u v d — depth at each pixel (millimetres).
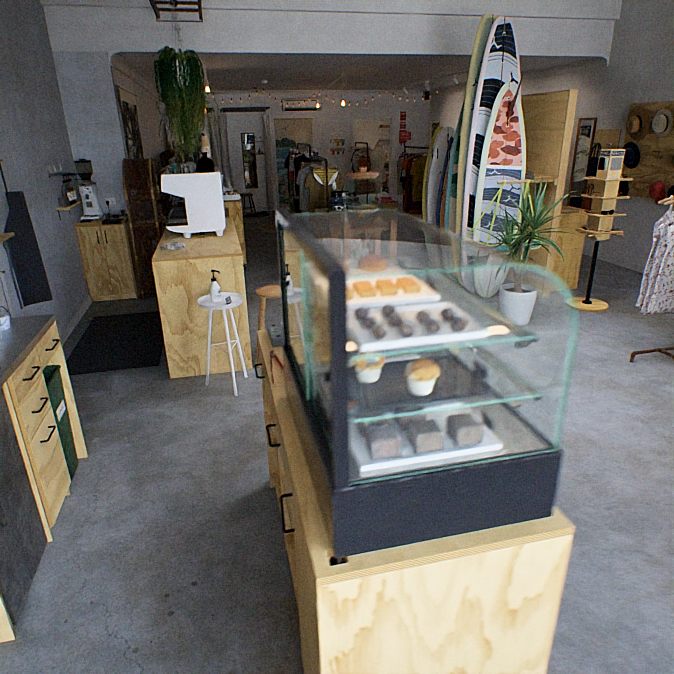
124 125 6081
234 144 11631
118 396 3759
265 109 11267
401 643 1226
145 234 5708
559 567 1256
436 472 1095
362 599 1142
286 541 2278
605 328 4815
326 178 6768
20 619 2037
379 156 10214
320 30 5862
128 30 5452
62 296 4884
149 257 5805
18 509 2094
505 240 4805
